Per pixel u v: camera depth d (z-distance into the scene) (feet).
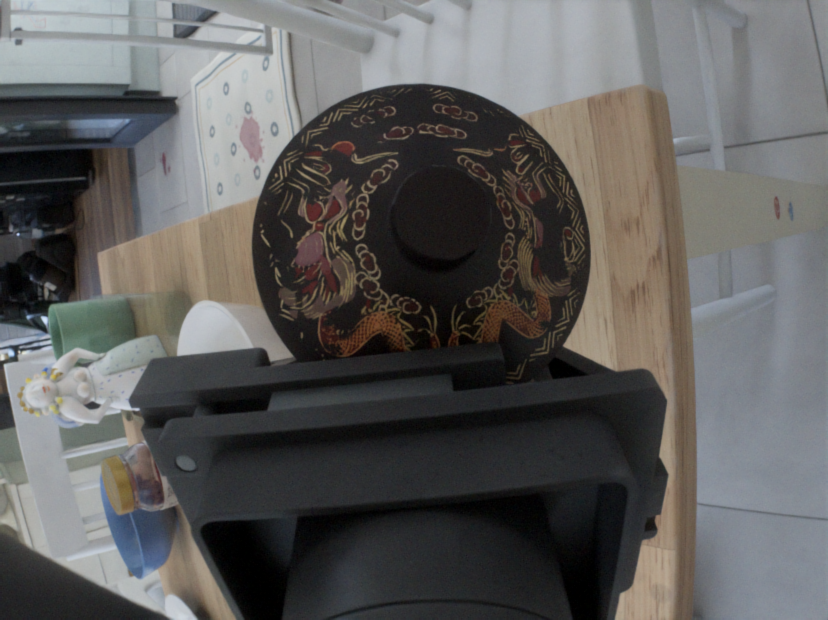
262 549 0.454
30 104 6.138
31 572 0.177
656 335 0.840
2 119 6.040
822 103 2.505
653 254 0.827
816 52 2.472
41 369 3.251
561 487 0.345
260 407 0.469
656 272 0.827
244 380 0.452
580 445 0.367
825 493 2.718
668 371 0.834
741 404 3.044
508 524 0.356
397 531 0.338
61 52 6.692
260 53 5.321
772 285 2.847
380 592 0.303
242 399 0.452
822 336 2.679
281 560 0.460
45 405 1.940
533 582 0.325
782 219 1.652
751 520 3.047
